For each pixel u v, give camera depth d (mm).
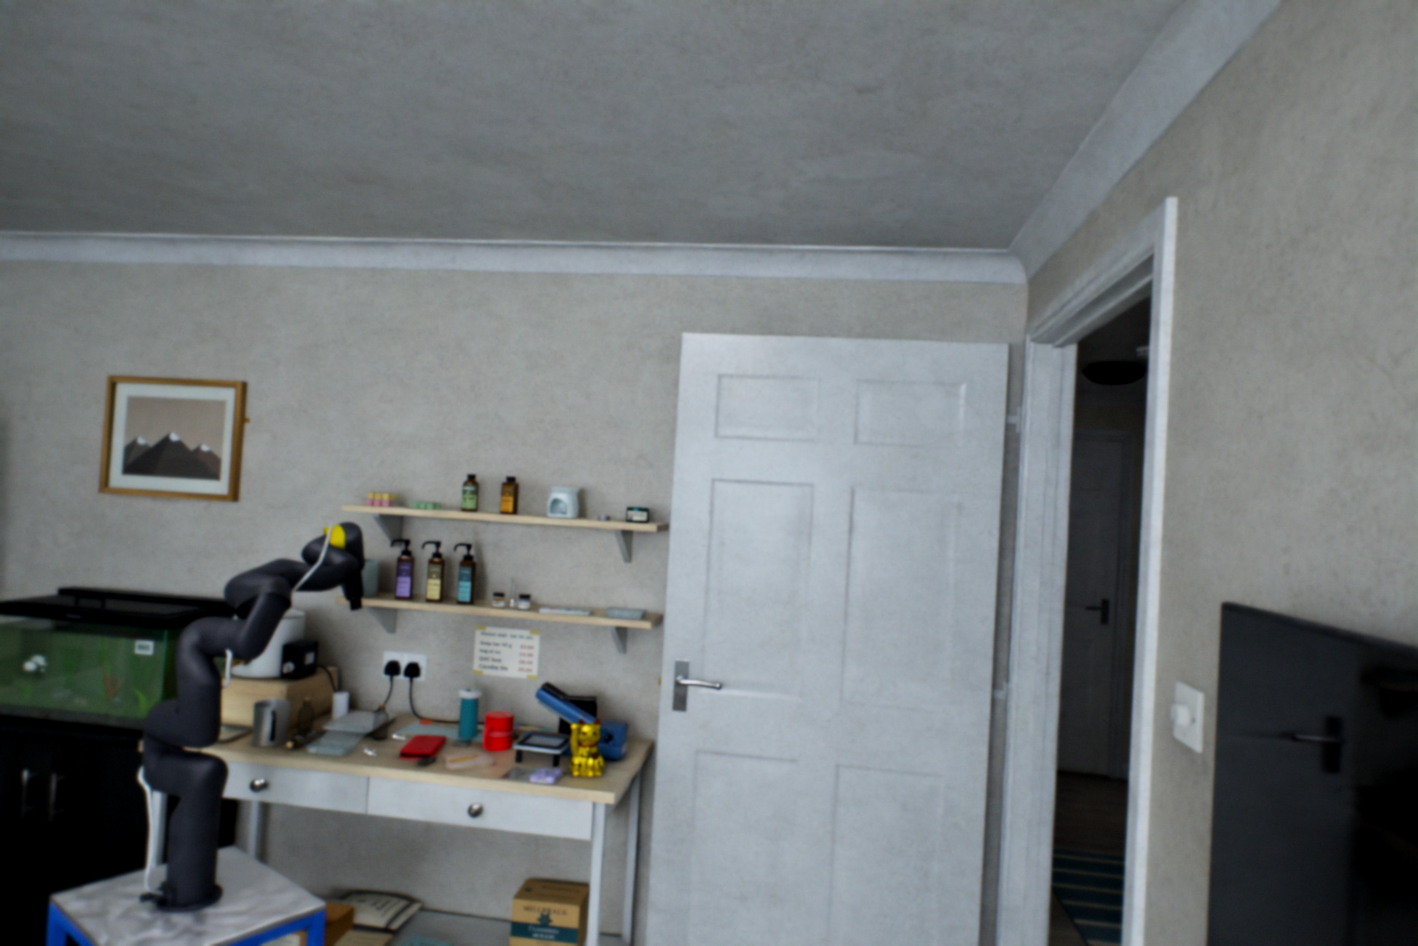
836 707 2459
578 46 1497
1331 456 965
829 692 2463
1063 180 1946
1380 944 722
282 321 2895
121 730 2540
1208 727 1230
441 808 2238
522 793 2198
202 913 1830
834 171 1994
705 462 2533
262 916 1832
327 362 2868
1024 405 2466
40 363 3016
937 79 1540
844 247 2570
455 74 1626
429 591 2637
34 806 2525
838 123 1741
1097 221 1905
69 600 2711
